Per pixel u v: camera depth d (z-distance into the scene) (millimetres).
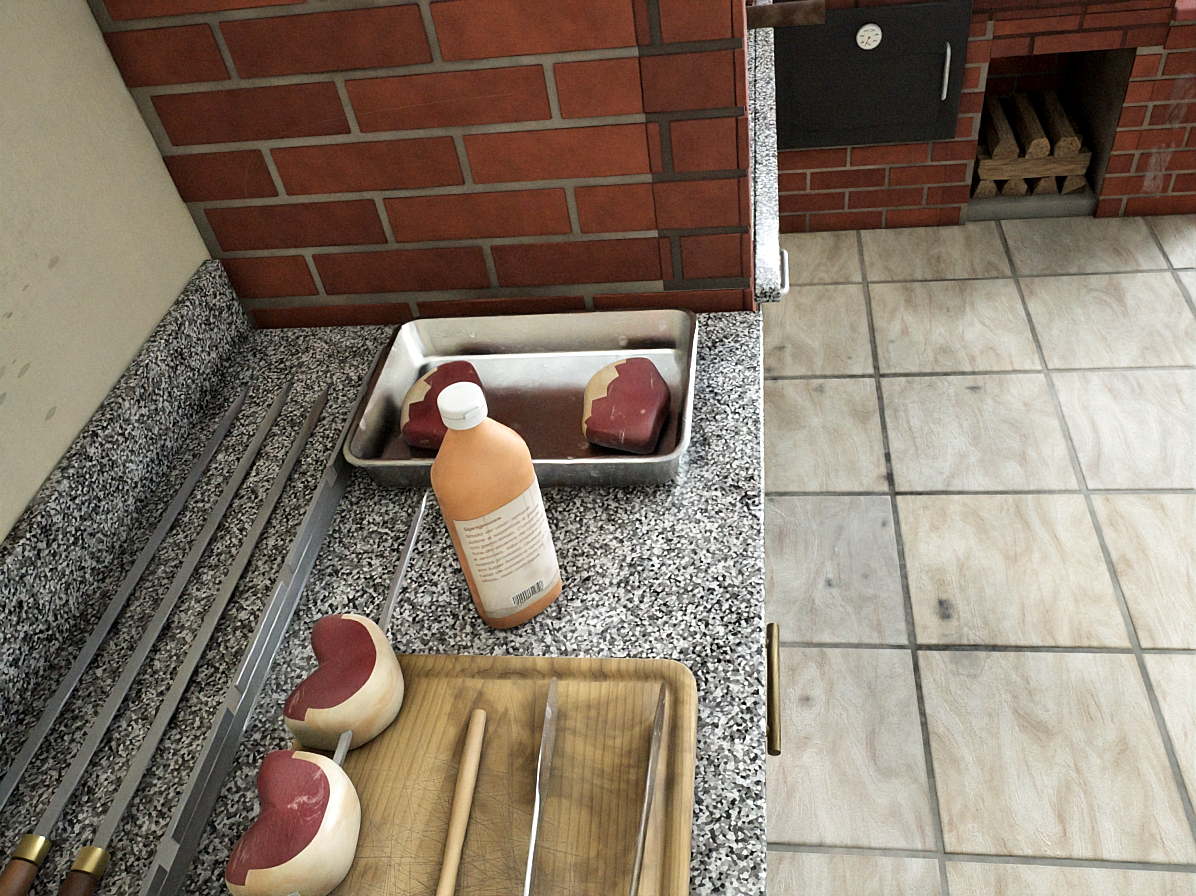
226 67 942
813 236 2730
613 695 712
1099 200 2581
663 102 919
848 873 1475
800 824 1538
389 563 864
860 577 1868
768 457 2129
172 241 1040
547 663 739
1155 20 2249
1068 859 1453
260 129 984
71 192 890
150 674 808
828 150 2561
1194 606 1732
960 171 2564
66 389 880
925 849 1487
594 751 681
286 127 980
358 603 835
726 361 1008
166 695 790
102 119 932
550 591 795
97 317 922
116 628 848
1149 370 2182
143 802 723
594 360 1033
